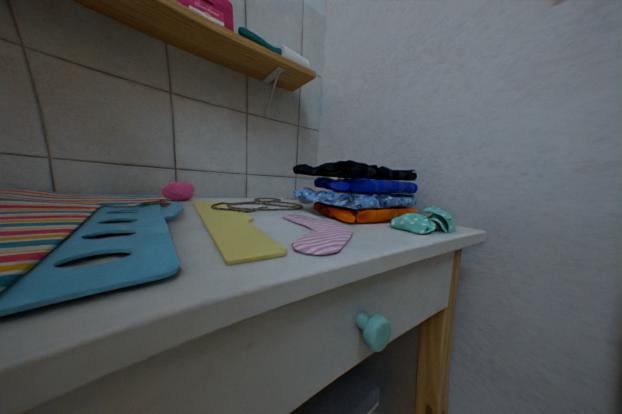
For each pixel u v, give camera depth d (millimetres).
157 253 176
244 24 670
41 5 480
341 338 231
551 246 380
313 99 843
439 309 371
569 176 365
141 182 578
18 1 469
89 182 530
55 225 235
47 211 294
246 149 718
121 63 536
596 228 351
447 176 492
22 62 473
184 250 205
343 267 192
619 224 339
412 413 589
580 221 359
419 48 543
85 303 125
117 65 533
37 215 270
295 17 759
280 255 200
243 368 168
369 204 371
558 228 374
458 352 492
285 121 787
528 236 398
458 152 474
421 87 537
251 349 169
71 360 101
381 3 632
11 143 475
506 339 430
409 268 297
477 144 449
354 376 494
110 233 236
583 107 359
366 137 676
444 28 502
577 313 368
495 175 428
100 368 106
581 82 361
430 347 428
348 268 196
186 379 145
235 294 137
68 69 499
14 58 469
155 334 115
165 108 586
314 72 665
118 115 541
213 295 133
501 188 422
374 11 651
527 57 402
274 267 177
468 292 469
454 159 480
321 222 350
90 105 517
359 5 696
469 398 486
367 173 373
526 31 406
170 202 507
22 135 480
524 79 403
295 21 761
